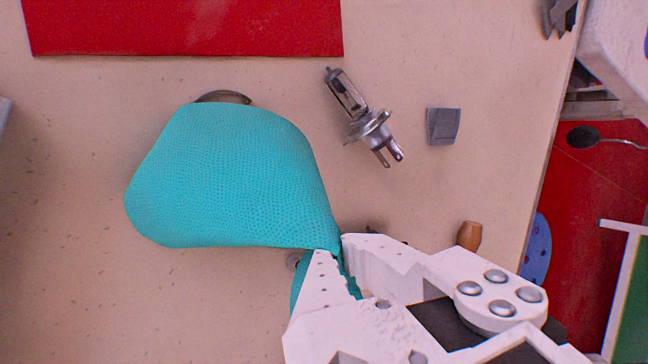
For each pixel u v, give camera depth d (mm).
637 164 2585
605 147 2289
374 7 309
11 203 197
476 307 90
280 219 167
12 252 199
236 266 268
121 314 231
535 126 458
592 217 2298
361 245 152
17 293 202
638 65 624
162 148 210
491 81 402
